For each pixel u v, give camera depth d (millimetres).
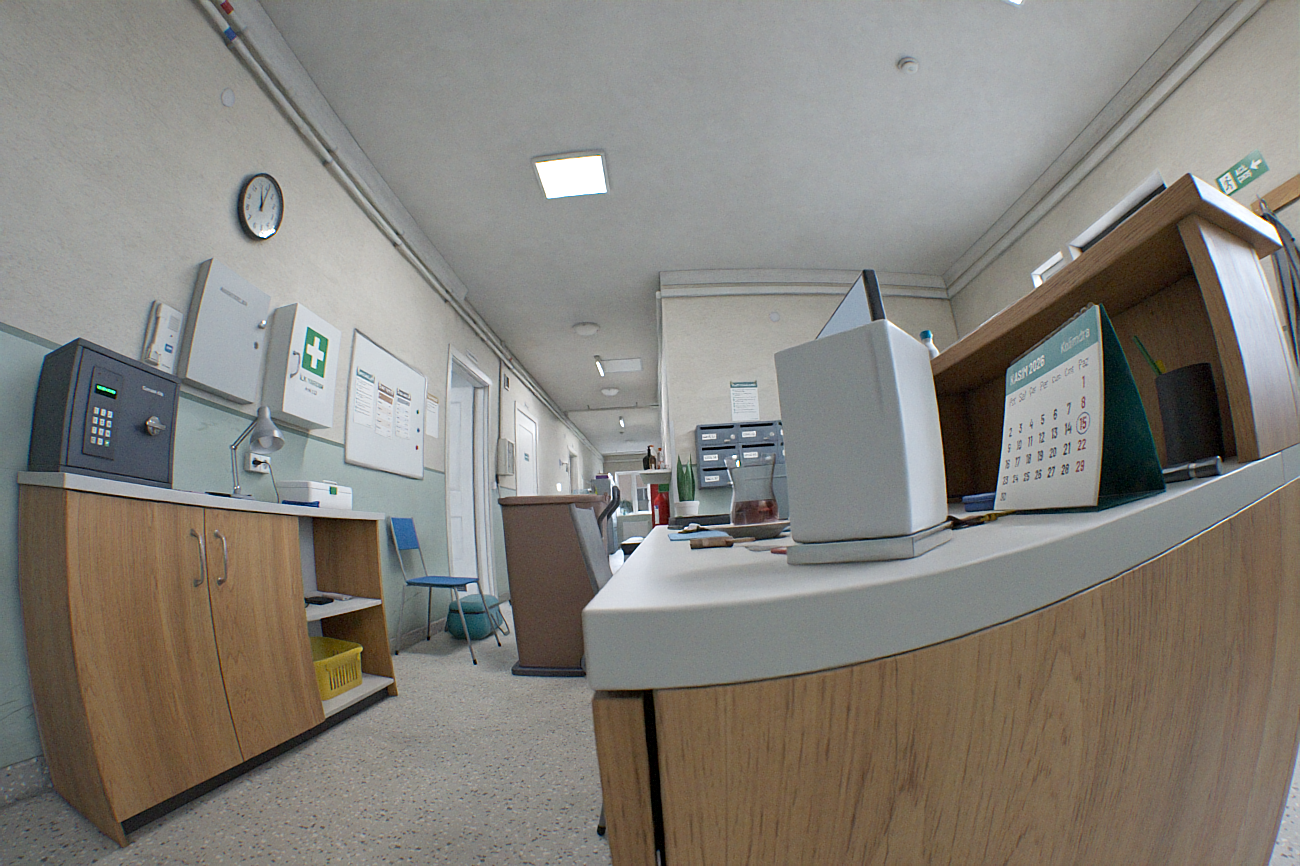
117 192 663
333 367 1961
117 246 714
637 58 1825
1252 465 159
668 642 156
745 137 2424
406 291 3020
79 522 433
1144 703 136
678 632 157
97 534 478
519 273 3867
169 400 804
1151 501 166
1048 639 150
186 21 672
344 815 737
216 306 1194
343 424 2252
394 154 2209
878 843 135
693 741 149
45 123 343
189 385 1130
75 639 359
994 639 152
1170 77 964
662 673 154
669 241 3568
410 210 2774
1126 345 439
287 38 1170
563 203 2986
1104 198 1825
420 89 1785
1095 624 149
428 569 3127
